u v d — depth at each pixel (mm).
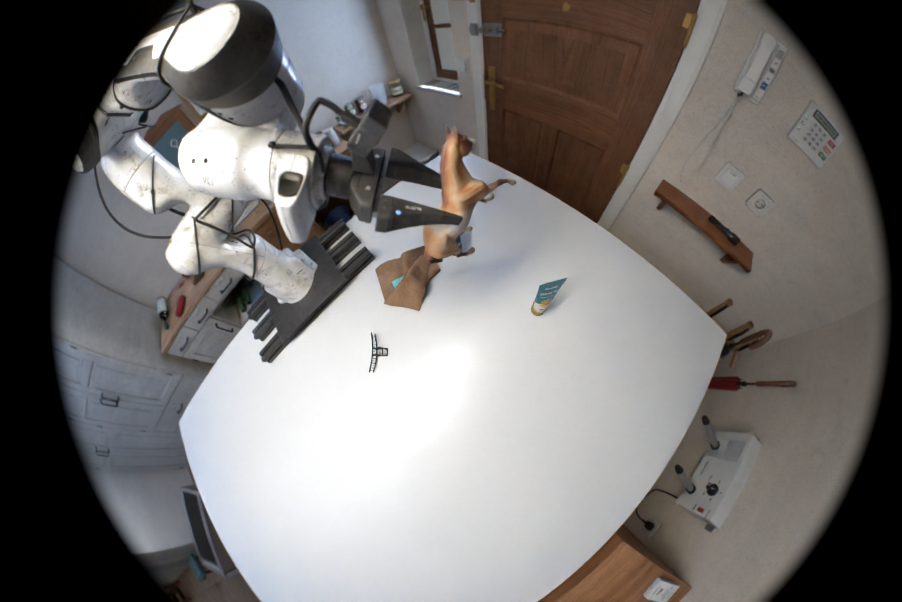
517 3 480
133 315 617
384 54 1062
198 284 862
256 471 450
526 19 526
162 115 349
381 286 635
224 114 106
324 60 857
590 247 625
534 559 344
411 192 782
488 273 622
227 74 69
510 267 623
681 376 460
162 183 181
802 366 369
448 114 1293
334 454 472
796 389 357
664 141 574
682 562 330
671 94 430
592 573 325
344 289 651
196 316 874
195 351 950
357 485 440
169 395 777
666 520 535
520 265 622
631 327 526
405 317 596
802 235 314
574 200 1148
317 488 436
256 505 406
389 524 400
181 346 844
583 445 438
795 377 384
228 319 1111
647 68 426
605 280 582
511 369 522
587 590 304
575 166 977
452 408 500
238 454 469
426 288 623
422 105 1378
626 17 328
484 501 413
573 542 350
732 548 224
